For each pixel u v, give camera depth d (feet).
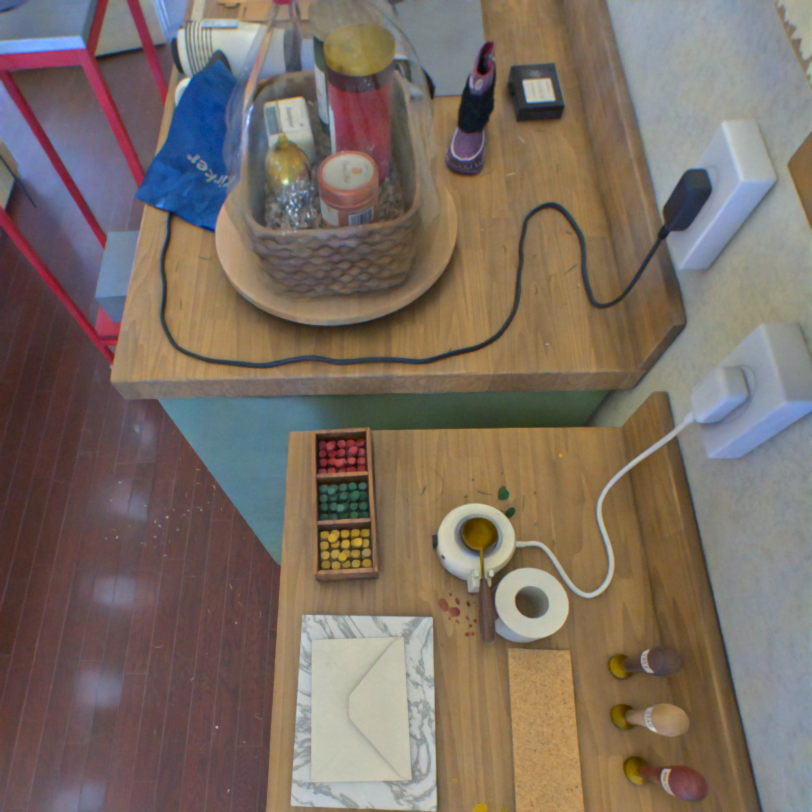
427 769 1.538
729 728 1.362
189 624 4.622
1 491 5.158
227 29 2.183
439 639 1.701
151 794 4.179
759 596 1.312
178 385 1.928
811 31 1.084
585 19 2.237
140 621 4.653
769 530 1.277
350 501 1.848
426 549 1.804
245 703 4.376
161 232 2.138
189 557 4.832
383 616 1.696
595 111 2.139
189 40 2.209
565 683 1.622
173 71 2.488
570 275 1.963
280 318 1.961
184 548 4.864
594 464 1.881
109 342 4.896
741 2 1.366
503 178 2.148
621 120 1.915
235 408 2.176
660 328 1.659
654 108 1.791
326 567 1.737
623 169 1.901
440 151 2.218
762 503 1.300
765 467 1.289
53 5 2.727
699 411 1.299
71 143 6.840
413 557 1.797
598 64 2.109
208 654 4.526
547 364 1.836
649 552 1.731
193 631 4.600
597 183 2.113
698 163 1.400
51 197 6.517
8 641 4.651
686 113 1.608
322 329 1.934
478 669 1.664
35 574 4.850
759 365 1.182
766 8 1.279
